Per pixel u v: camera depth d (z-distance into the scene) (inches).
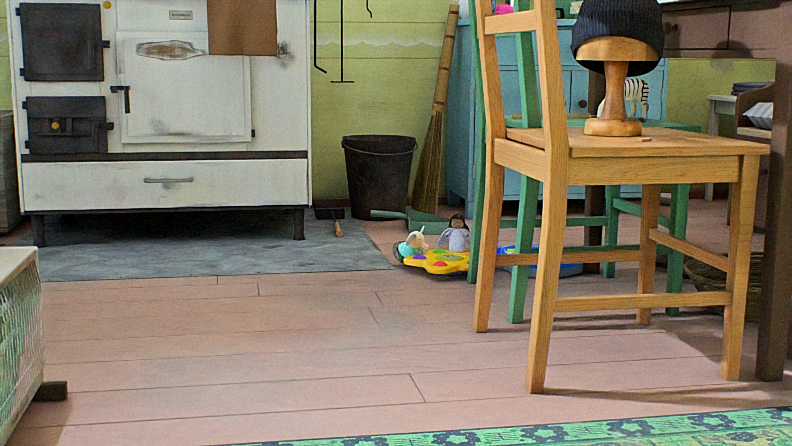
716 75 149.93
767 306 65.82
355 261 104.34
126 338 75.84
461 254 101.31
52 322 80.28
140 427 57.79
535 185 78.55
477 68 90.44
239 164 111.81
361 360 70.73
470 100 128.70
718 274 91.29
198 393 63.67
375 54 139.17
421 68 140.85
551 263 62.30
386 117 141.30
